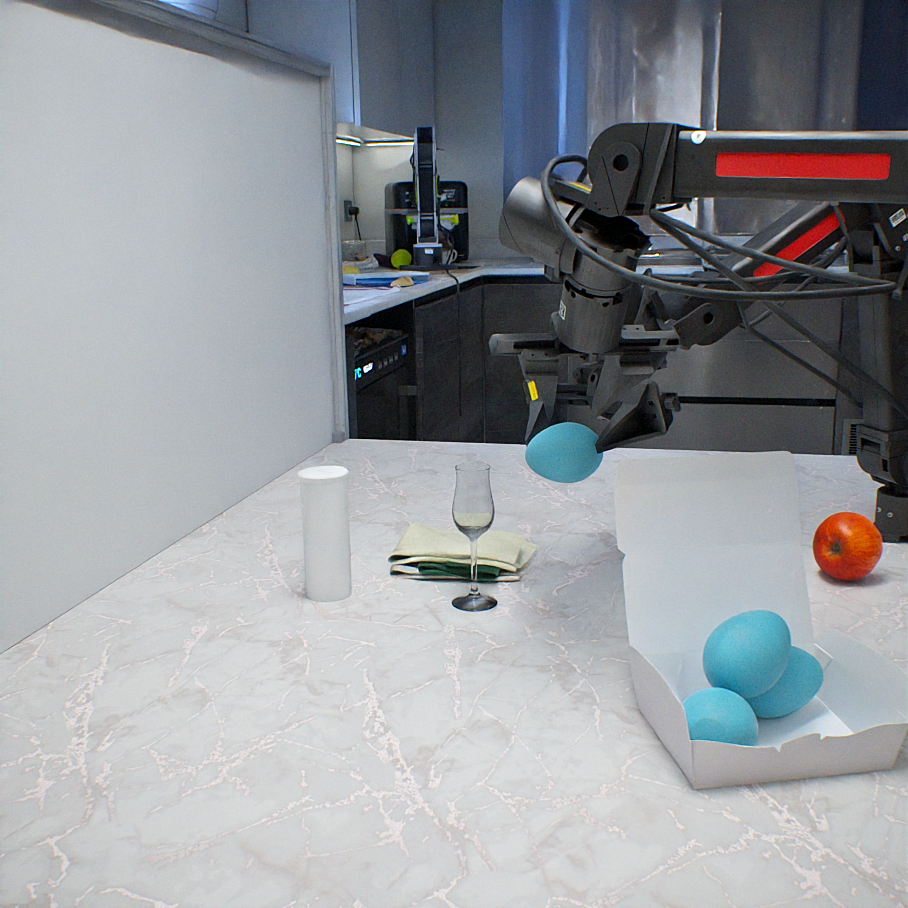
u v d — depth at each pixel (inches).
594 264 33.39
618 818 27.90
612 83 159.97
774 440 140.79
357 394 94.22
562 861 26.11
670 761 30.71
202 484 54.38
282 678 36.57
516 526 53.49
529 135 164.23
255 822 27.99
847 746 29.47
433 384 117.18
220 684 36.19
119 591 45.24
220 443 56.25
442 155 167.83
